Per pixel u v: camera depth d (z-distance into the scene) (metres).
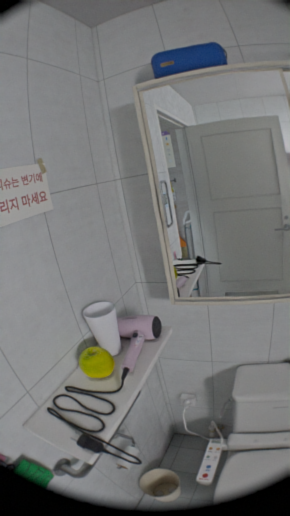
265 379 0.770
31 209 0.516
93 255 0.733
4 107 0.418
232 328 0.881
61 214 0.613
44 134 0.549
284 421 0.698
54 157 0.589
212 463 0.673
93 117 0.753
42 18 0.452
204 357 0.969
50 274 0.562
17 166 0.475
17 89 0.443
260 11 0.480
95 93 0.760
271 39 0.517
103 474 0.563
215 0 0.515
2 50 0.364
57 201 0.600
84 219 0.703
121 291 0.866
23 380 0.423
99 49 0.724
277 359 0.849
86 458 0.302
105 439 0.357
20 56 0.424
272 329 0.821
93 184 0.752
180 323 0.956
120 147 0.826
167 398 1.147
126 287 0.901
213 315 0.893
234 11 0.514
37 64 0.487
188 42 0.620
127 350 0.602
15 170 0.469
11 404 0.370
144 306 0.992
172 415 1.194
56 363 0.532
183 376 1.049
